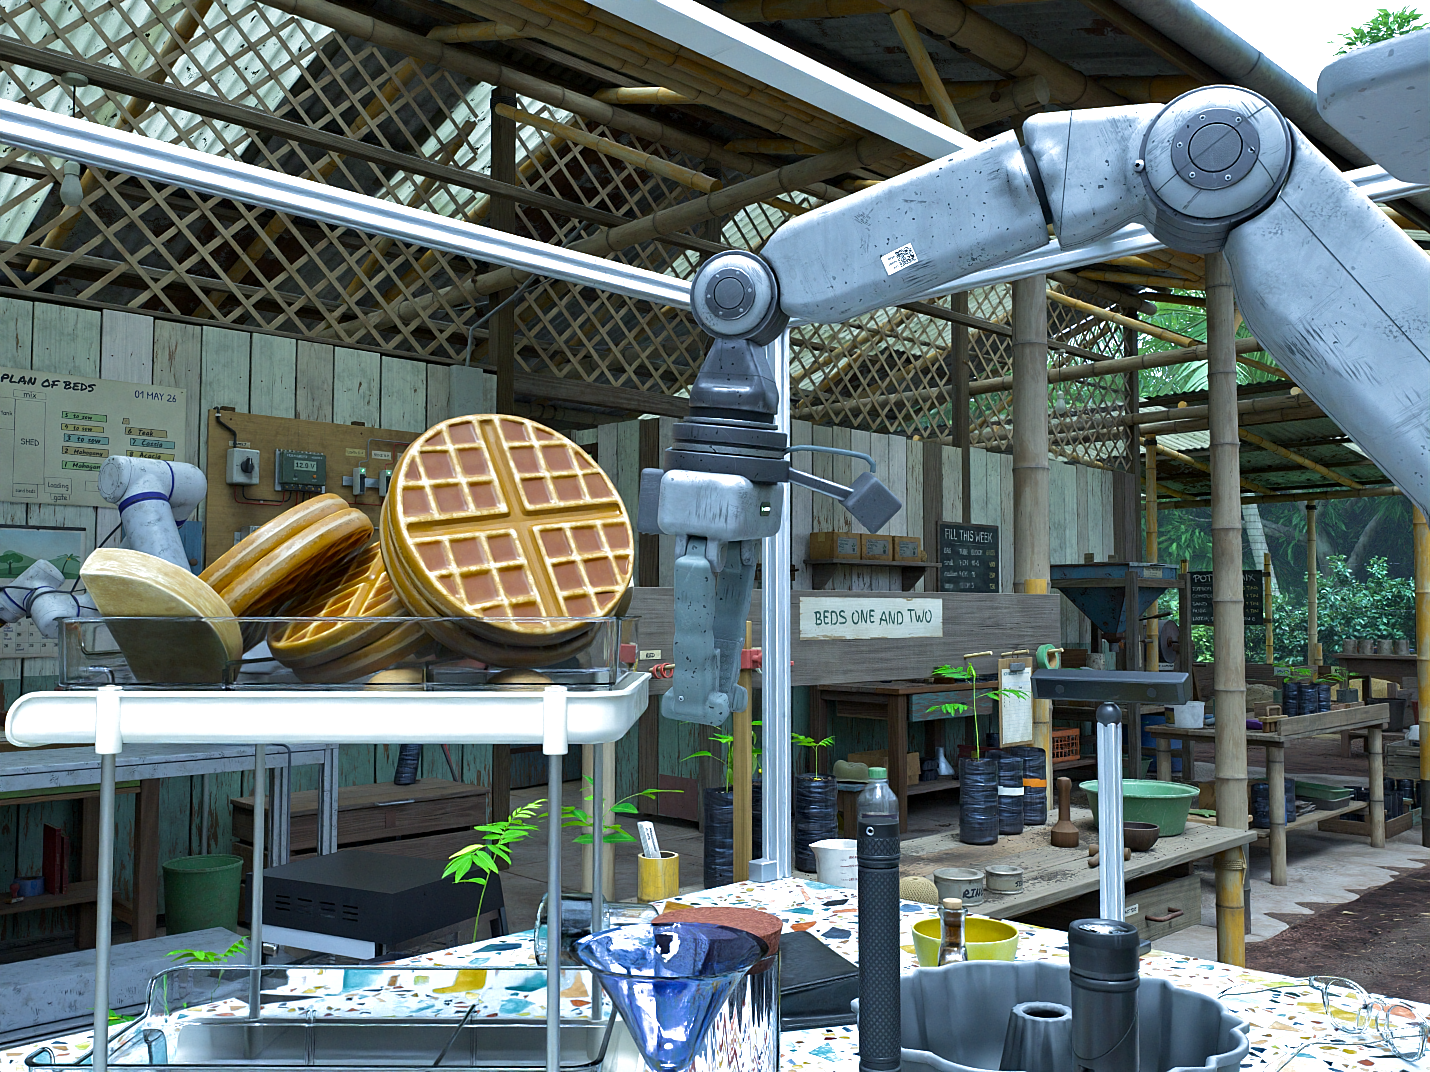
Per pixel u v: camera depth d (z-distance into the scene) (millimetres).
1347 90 200
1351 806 5851
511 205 5565
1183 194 580
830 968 1135
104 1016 750
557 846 752
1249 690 12873
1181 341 7013
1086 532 8976
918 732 7491
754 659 1940
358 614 816
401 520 786
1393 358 557
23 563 4124
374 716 760
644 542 6713
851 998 1125
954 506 7847
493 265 5535
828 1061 1023
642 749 6659
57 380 4222
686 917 836
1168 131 583
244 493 4616
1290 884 5110
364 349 5031
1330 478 12329
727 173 7111
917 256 631
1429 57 191
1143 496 14624
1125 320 7271
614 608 845
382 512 814
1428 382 552
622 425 6889
